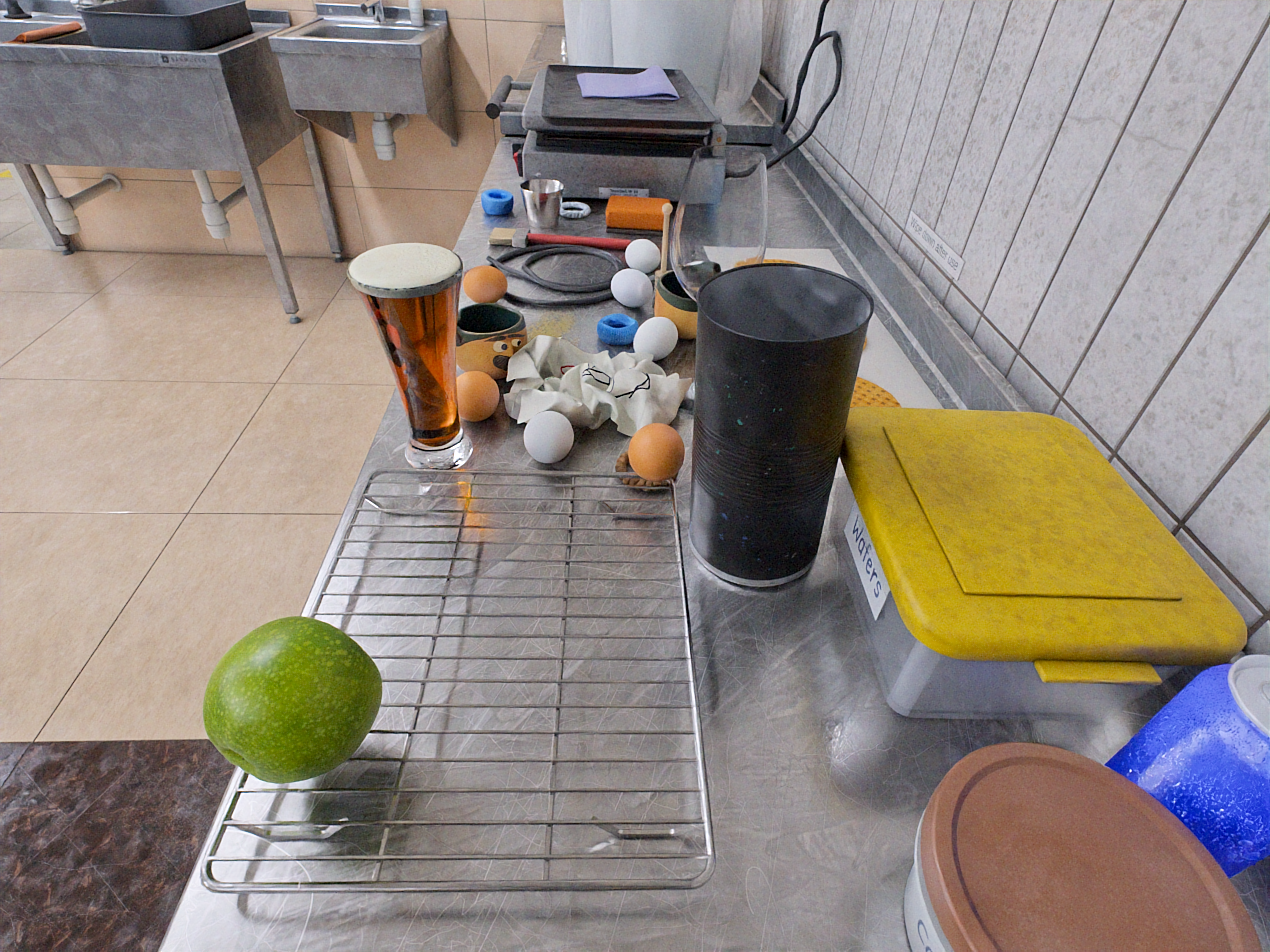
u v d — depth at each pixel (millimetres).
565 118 925
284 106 2380
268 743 298
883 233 927
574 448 599
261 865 332
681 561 471
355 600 459
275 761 301
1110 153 521
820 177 1111
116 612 1482
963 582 354
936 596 349
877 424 466
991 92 677
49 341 2332
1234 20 420
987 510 398
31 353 2268
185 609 1496
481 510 533
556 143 1048
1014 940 255
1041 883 271
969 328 713
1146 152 486
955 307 741
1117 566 368
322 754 310
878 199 945
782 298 440
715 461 428
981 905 264
